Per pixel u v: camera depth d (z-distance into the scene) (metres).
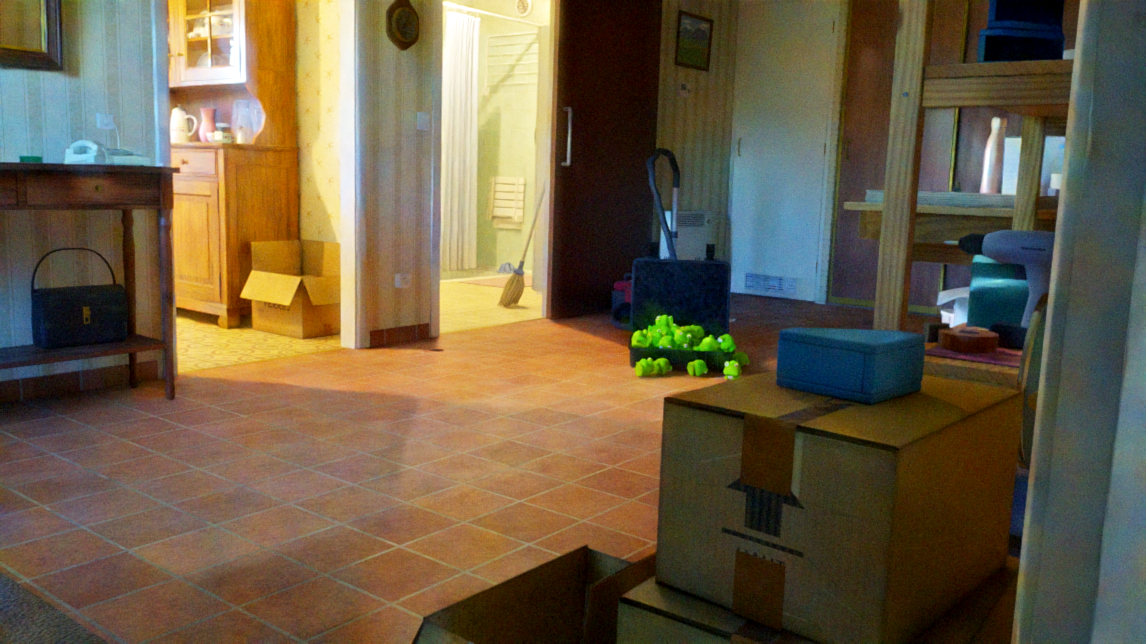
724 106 6.716
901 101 1.364
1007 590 0.907
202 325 4.848
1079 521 0.466
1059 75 1.240
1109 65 0.439
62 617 1.680
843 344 0.855
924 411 0.830
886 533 0.724
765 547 0.797
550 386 3.698
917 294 6.149
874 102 6.199
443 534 2.147
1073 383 0.461
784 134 6.590
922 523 0.765
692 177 6.488
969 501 0.847
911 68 1.351
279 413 3.159
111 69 3.334
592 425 3.135
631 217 5.876
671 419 0.851
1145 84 0.431
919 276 6.130
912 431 0.761
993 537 0.913
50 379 3.285
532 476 2.582
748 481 0.802
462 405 3.349
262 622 1.704
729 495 0.816
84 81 3.267
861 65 6.228
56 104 3.204
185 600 1.781
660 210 5.272
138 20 3.388
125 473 2.498
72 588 1.815
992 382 1.330
